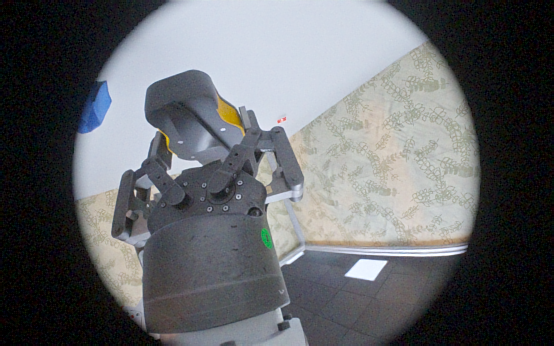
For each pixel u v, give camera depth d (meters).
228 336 0.058
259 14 0.251
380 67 0.573
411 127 0.579
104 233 0.673
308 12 0.275
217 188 0.107
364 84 0.667
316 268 3.710
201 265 0.067
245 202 0.110
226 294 0.063
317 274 3.456
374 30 0.368
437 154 0.535
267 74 0.415
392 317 1.758
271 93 0.509
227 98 0.451
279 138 0.137
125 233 0.106
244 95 0.468
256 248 0.083
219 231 0.078
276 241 1.123
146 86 0.300
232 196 0.113
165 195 0.108
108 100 0.273
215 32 0.255
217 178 0.112
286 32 0.307
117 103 0.302
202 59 0.299
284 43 0.334
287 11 0.261
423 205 0.604
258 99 0.515
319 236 1.085
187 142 0.146
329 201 0.957
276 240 1.125
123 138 0.421
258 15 0.252
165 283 0.063
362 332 1.749
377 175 0.722
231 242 0.077
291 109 0.676
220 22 0.241
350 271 3.089
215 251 0.072
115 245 0.686
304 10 0.268
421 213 0.615
